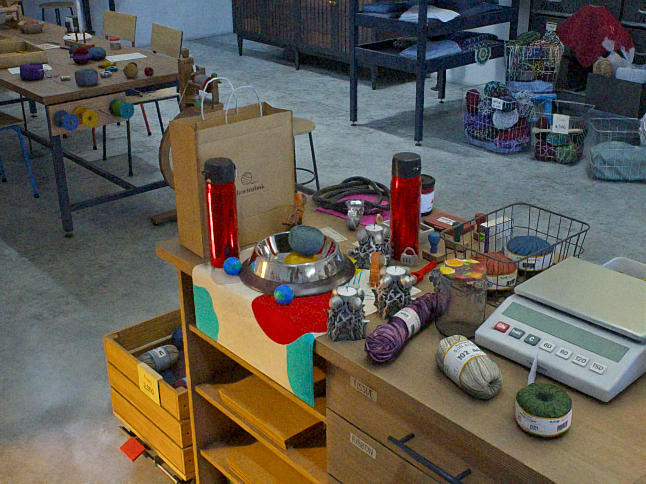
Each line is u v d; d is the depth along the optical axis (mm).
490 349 1530
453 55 5552
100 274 3902
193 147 1833
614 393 1385
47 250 4155
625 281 1601
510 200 4692
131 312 3566
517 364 1504
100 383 3078
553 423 1285
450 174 5095
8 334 3410
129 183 4552
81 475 2614
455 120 6160
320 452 1915
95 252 4126
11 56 4517
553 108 6427
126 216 4546
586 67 5699
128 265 3987
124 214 4573
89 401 2975
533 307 1554
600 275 1626
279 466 2126
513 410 1378
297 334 1625
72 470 2636
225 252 1854
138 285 3795
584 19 5530
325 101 6699
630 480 1219
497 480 1342
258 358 1760
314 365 1850
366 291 1764
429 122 6121
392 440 1457
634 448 1285
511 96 5393
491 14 5677
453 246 1943
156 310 3579
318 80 7353
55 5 7513
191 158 1865
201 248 1917
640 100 5085
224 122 1964
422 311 1603
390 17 5653
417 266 1874
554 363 1439
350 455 1646
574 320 1508
